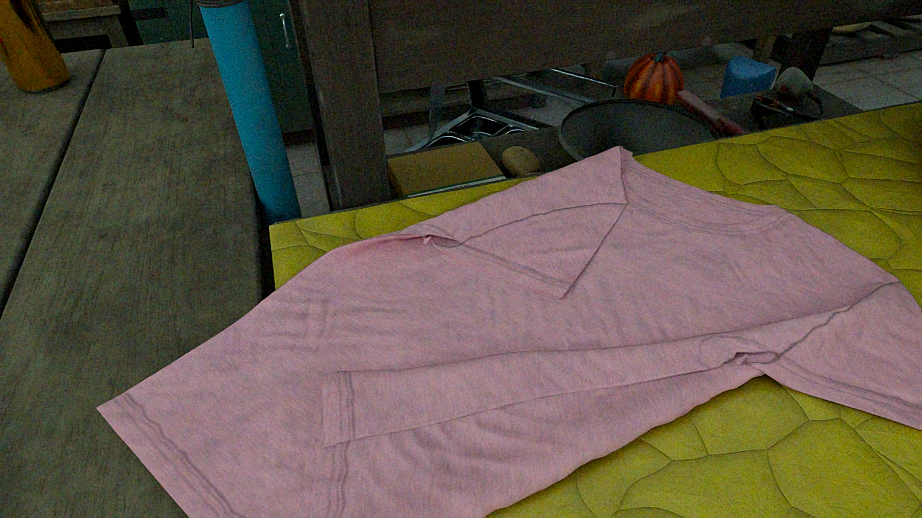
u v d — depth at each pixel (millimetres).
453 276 486
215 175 620
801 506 336
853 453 362
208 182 610
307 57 969
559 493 344
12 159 651
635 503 339
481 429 372
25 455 372
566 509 337
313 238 529
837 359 412
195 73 823
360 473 351
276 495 344
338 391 389
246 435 378
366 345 430
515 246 510
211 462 364
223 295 481
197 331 451
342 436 367
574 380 398
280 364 419
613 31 587
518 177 606
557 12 556
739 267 490
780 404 388
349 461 356
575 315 449
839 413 382
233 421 387
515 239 518
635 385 394
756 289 469
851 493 342
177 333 450
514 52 568
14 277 512
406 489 340
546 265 490
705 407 387
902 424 376
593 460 360
